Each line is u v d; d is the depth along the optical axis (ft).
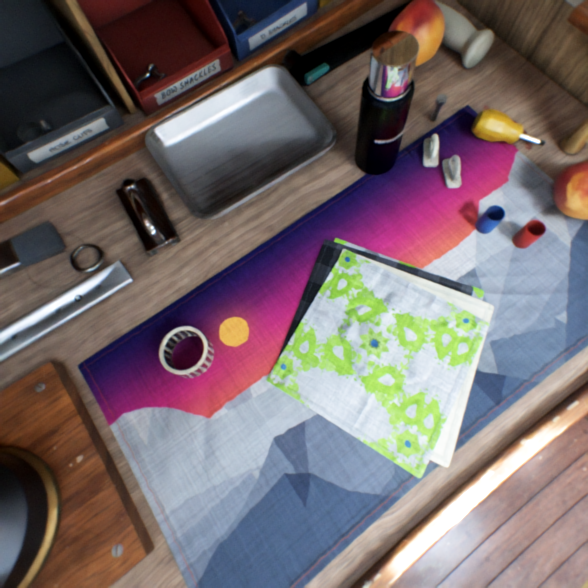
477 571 3.787
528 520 3.903
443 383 1.468
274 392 1.487
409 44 1.345
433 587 3.755
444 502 1.358
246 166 1.815
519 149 1.801
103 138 1.884
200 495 1.387
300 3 1.954
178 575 1.326
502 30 1.984
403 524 1.351
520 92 1.896
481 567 3.796
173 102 1.942
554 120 1.841
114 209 1.764
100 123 1.834
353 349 1.516
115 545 1.293
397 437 1.416
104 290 1.608
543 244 1.648
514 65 1.945
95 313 1.613
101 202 1.776
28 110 1.922
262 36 1.984
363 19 2.070
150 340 1.565
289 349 1.525
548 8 1.785
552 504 3.942
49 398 1.442
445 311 1.554
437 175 1.767
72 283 1.657
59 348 1.572
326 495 1.376
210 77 1.963
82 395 1.513
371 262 1.629
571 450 4.083
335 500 1.371
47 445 1.393
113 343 1.566
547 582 3.761
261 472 1.403
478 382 1.481
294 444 1.428
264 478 1.397
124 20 2.087
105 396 1.503
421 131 1.850
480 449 1.417
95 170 1.800
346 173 1.793
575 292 1.581
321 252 1.659
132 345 1.561
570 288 1.587
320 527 1.348
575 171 1.535
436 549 3.841
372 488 1.379
